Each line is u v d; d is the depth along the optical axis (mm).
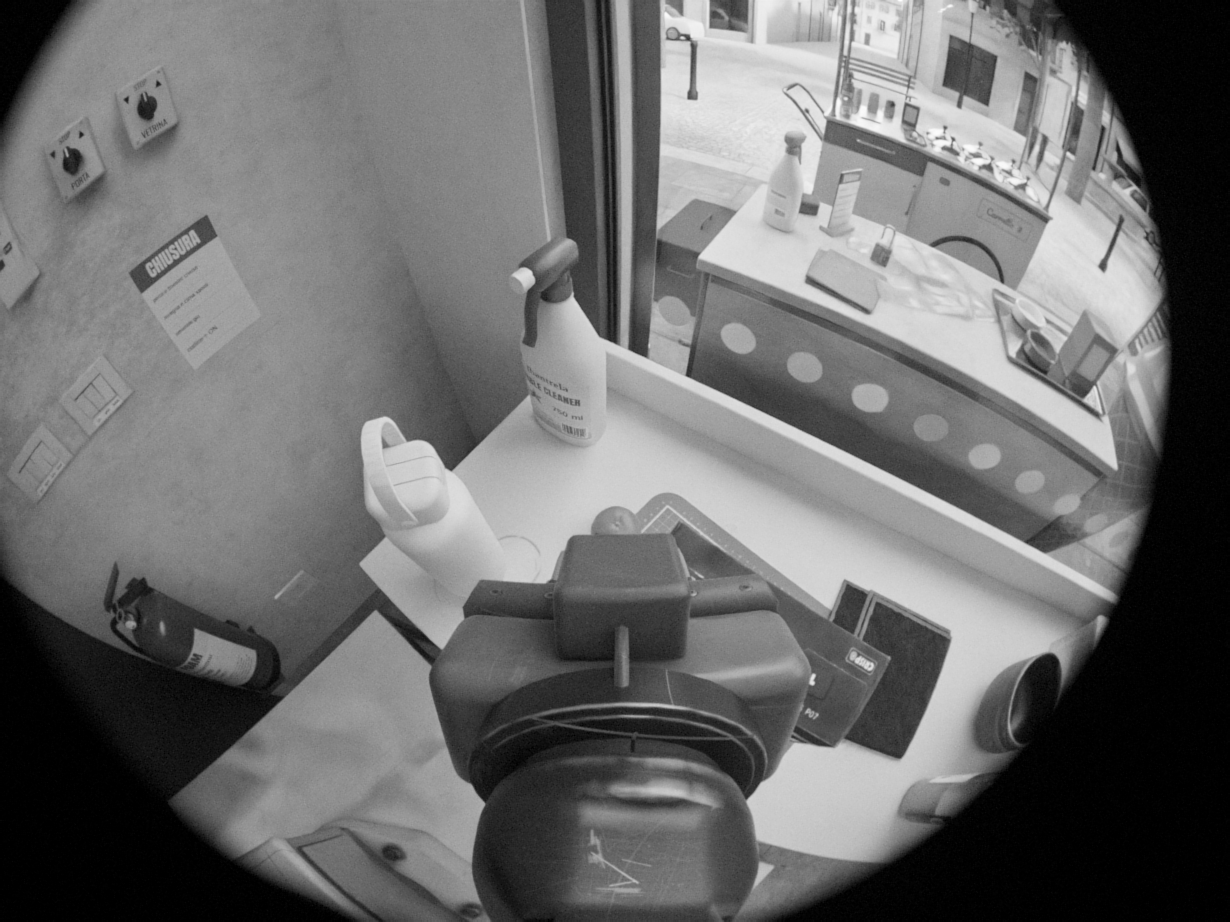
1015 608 257
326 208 629
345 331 763
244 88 420
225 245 506
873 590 340
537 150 442
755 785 58
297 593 854
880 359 678
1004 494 577
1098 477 352
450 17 377
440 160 554
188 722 420
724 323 889
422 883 154
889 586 342
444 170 563
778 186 836
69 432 337
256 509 704
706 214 2024
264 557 749
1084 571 678
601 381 454
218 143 429
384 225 741
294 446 748
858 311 686
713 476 478
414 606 392
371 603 1132
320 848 133
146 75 266
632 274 874
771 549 405
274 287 606
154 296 430
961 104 8804
